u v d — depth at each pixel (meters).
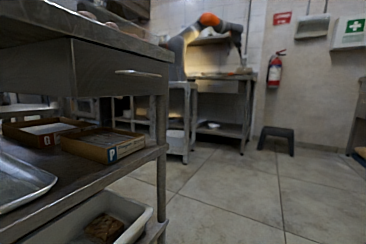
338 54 1.846
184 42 1.531
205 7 2.408
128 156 0.512
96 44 0.344
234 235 0.834
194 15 2.501
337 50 1.845
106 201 0.733
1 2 0.208
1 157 0.460
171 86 1.486
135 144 0.543
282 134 1.895
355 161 1.777
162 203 0.673
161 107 0.594
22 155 0.498
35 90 0.375
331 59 1.879
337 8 1.791
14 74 0.410
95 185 0.373
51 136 0.572
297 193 1.191
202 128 2.103
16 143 0.597
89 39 0.313
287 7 1.983
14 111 0.826
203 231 0.853
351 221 0.948
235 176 1.409
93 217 0.685
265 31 2.125
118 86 0.390
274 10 2.045
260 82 2.250
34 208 0.286
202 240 0.802
